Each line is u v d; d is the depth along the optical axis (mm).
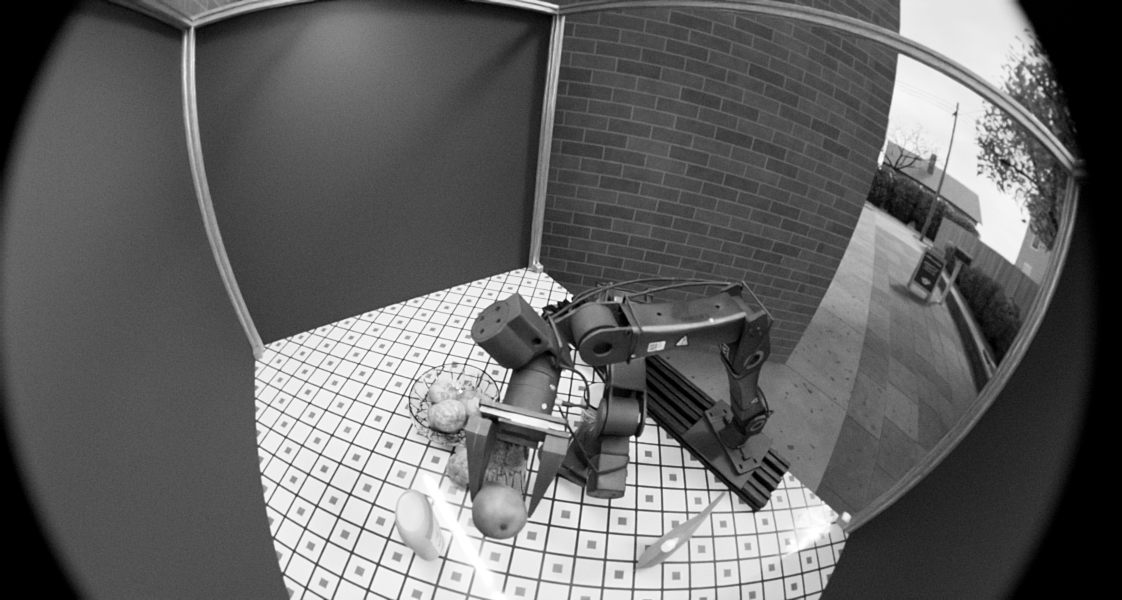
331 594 367
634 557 510
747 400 539
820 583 389
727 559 489
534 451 702
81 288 113
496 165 1037
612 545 532
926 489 285
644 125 1479
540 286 1249
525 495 613
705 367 2071
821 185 1429
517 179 1112
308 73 567
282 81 536
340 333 929
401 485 590
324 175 734
